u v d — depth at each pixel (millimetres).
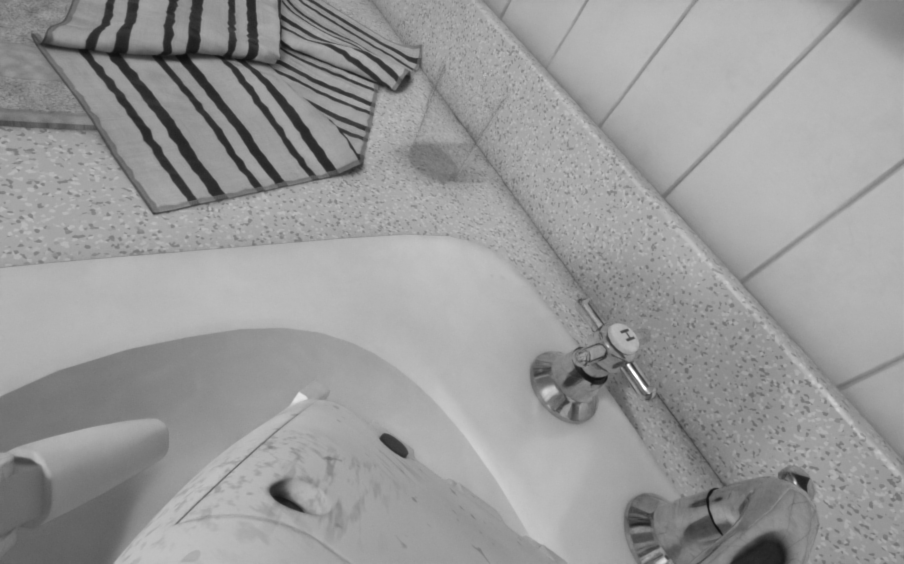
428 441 293
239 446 59
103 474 92
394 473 67
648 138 380
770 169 317
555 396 305
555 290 409
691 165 357
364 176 396
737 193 335
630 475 301
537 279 408
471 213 427
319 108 424
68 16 359
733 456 338
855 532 288
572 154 413
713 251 352
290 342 278
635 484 298
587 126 400
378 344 285
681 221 359
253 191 333
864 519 283
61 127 299
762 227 325
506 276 372
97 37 342
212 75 381
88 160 293
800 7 294
